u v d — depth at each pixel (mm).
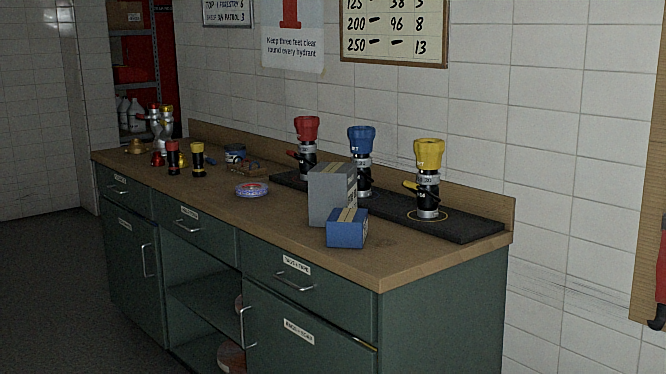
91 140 4773
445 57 1931
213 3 2947
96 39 4653
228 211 2091
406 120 2130
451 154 2002
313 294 1784
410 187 1871
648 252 1544
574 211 1703
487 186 1915
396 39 2082
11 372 2771
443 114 1999
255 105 2845
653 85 1484
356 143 2087
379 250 1726
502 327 1942
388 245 1762
